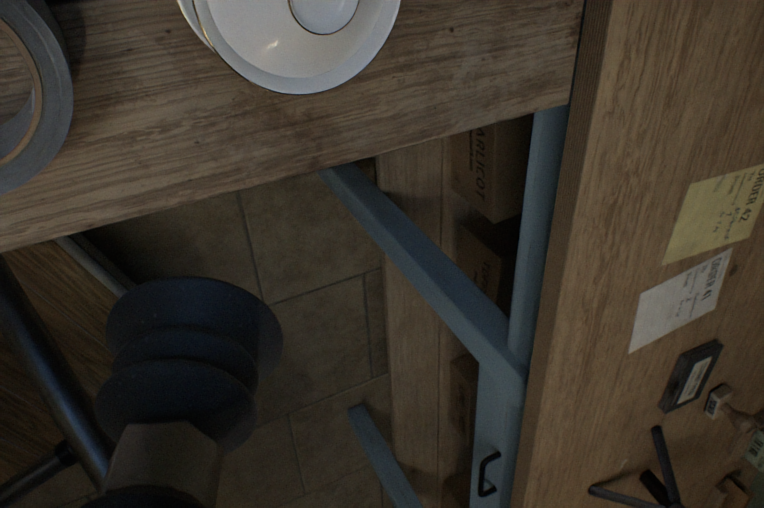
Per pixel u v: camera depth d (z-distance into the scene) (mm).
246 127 352
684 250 660
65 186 323
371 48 293
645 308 689
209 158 351
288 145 370
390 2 286
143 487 60
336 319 1674
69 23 284
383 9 288
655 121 520
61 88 257
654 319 714
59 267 1078
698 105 536
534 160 634
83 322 1159
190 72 321
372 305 1712
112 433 74
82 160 320
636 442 898
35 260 1051
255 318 81
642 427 877
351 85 368
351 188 1200
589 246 575
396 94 386
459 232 1366
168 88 320
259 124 354
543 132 607
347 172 1258
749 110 576
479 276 1328
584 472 867
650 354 760
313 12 251
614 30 443
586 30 461
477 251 1309
